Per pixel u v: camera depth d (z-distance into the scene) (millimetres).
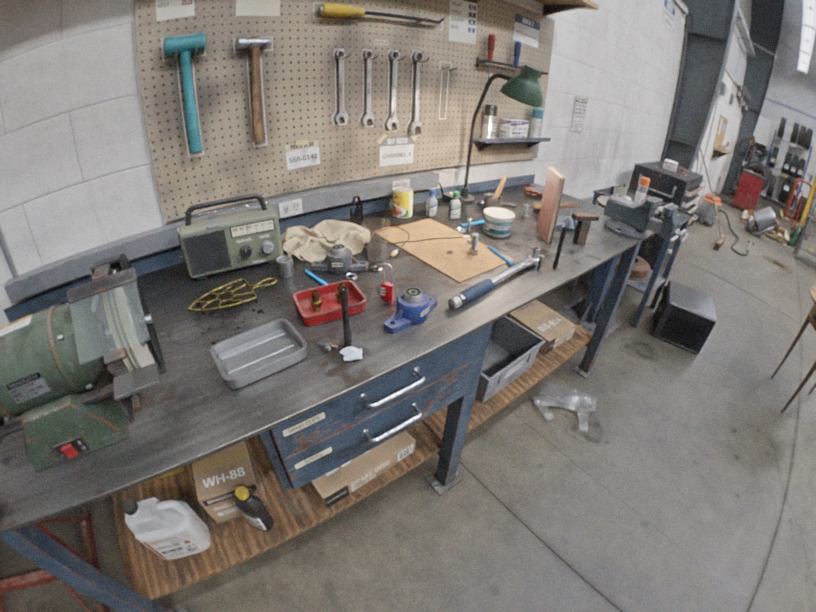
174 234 944
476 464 1468
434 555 1134
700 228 4456
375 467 1136
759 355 2055
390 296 866
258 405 591
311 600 966
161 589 743
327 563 1086
